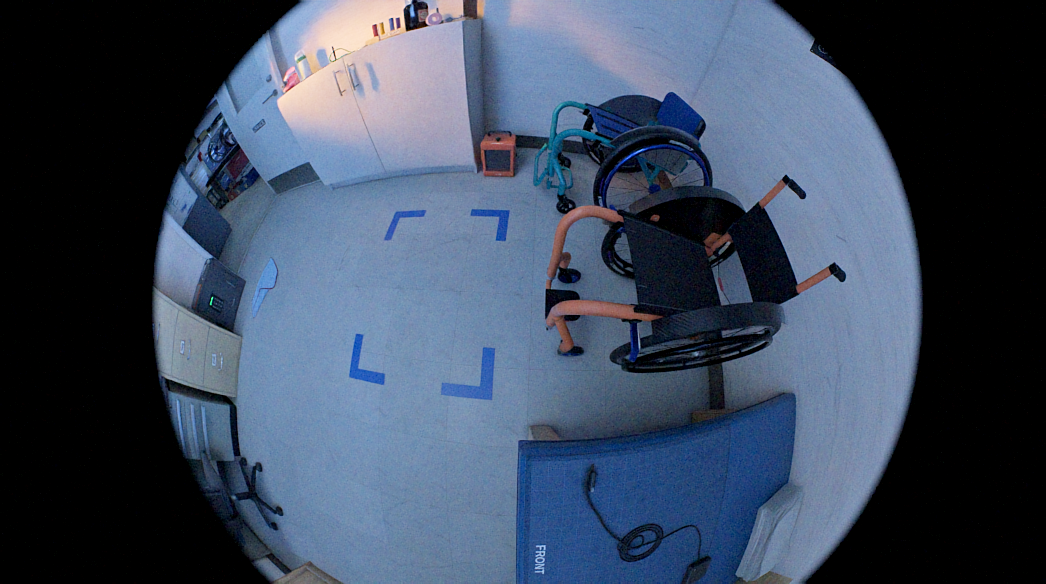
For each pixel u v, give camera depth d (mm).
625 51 638
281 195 1122
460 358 846
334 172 967
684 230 607
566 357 884
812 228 351
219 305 504
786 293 340
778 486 274
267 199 1109
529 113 1094
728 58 385
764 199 380
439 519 596
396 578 393
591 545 256
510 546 579
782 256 348
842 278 196
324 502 492
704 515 270
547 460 318
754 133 492
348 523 482
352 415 701
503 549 569
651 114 832
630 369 762
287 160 838
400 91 628
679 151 640
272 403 607
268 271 856
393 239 1007
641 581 206
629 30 506
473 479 684
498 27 550
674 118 674
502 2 400
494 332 894
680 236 601
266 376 647
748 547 193
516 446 748
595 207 545
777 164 436
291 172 963
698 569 187
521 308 939
